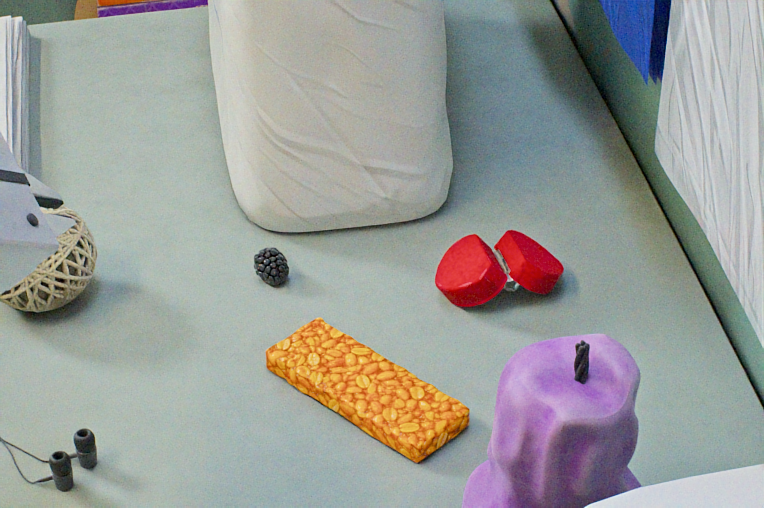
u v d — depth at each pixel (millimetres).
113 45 1236
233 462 851
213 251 1008
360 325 944
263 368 914
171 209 1048
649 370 904
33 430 874
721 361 908
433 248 1005
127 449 860
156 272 991
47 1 2167
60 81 1192
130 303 966
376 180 997
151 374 912
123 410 887
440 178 1016
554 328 937
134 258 1004
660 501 234
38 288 925
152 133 1126
